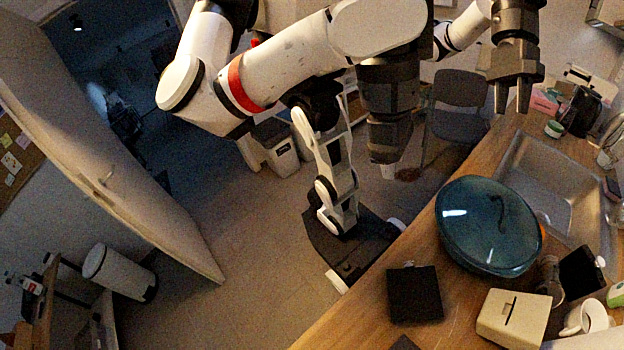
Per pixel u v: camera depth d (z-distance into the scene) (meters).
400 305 0.334
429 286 0.349
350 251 1.233
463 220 0.347
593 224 0.423
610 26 0.396
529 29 0.193
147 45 3.912
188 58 0.157
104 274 0.875
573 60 0.889
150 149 3.059
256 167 2.004
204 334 1.113
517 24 0.197
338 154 0.826
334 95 0.585
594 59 0.755
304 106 0.601
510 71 0.243
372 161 0.312
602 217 0.399
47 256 0.549
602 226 0.383
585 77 0.589
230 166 2.177
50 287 0.489
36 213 0.513
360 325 0.344
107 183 0.567
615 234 0.360
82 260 0.920
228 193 1.900
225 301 1.255
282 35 0.167
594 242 0.383
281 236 1.541
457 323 0.326
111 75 3.502
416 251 0.419
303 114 0.610
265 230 1.590
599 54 0.702
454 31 0.350
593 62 0.775
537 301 0.234
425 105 2.282
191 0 0.747
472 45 1.424
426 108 2.119
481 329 0.274
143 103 4.956
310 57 0.183
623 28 0.295
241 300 1.257
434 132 1.439
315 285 1.295
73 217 0.784
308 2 0.289
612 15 0.337
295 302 1.236
